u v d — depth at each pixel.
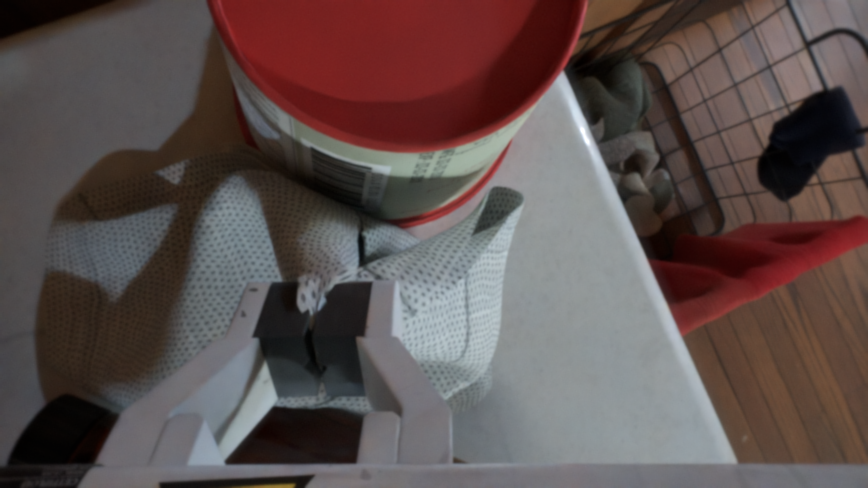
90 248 0.223
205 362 0.103
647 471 0.076
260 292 0.117
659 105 1.265
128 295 0.230
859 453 1.296
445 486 0.075
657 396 0.265
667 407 0.266
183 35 0.242
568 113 0.266
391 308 0.112
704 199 1.270
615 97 1.176
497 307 0.208
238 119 0.230
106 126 0.236
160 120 0.239
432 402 0.094
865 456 1.297
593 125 1.131
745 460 1.256
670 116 1.268
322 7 0.141
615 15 0.965
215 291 0.198
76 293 0.229
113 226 0.219
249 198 0.192
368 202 0.198
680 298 0.971
